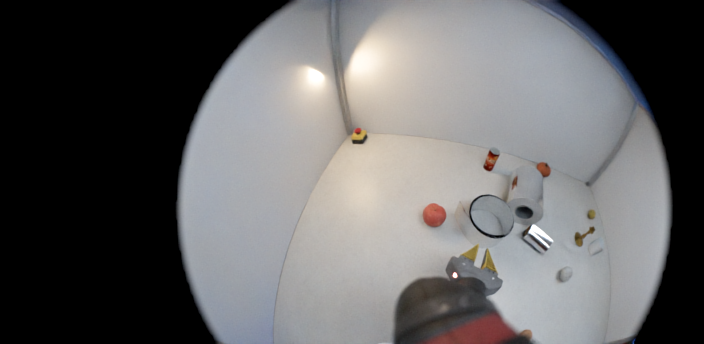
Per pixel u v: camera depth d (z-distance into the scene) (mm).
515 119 711
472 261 384
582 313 418
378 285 522
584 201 786
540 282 533
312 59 362
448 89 658
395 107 779
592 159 698
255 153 307
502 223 652
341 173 763
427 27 381
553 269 560
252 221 338
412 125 871
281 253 499
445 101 718
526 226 667
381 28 381
